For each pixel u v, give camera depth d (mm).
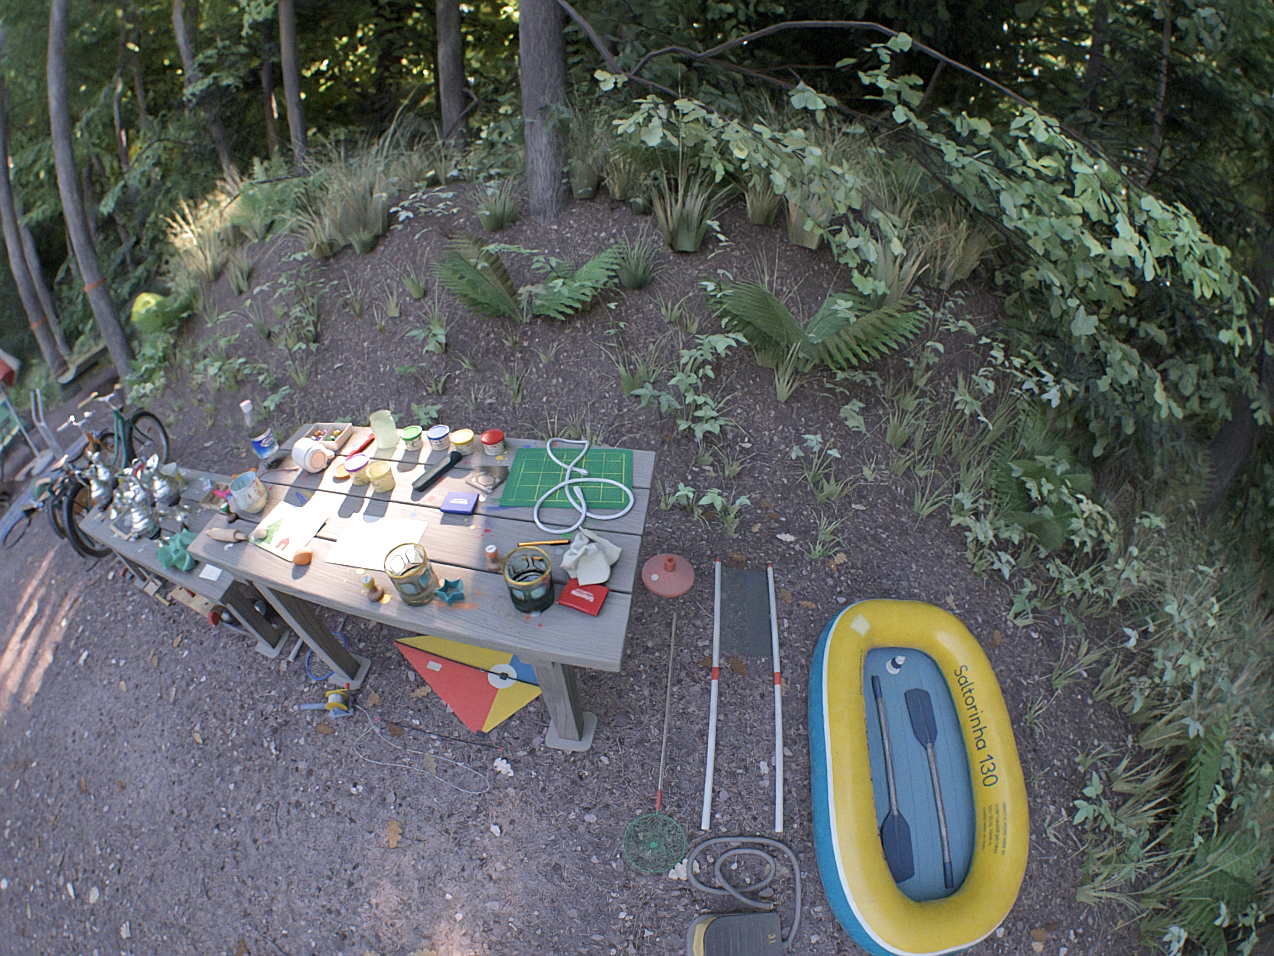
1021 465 1781
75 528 1283
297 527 900
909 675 1376
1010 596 1618
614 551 826
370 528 910
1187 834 451
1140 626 1357
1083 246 1006
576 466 1082
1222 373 1375
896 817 985
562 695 985
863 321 1769
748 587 1707
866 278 2037
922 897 790
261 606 1450
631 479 1049
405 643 1475
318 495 990
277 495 986
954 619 1351
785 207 2050
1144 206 613
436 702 1319
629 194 2215
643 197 2284
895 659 1395
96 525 1182
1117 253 689
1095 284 1136
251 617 1265
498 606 780
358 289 2449
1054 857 747
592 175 2196
